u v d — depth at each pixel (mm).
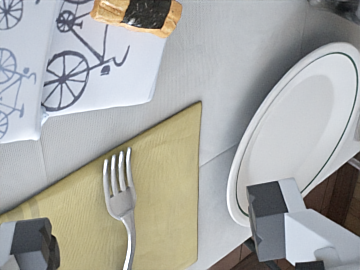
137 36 352
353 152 723
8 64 290
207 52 423
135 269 503
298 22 485
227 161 519
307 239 158
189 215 518
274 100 493
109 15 314
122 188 419
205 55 423
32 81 303
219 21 414
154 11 331
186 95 431
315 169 628
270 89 508
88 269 455
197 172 490
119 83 364
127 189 423
